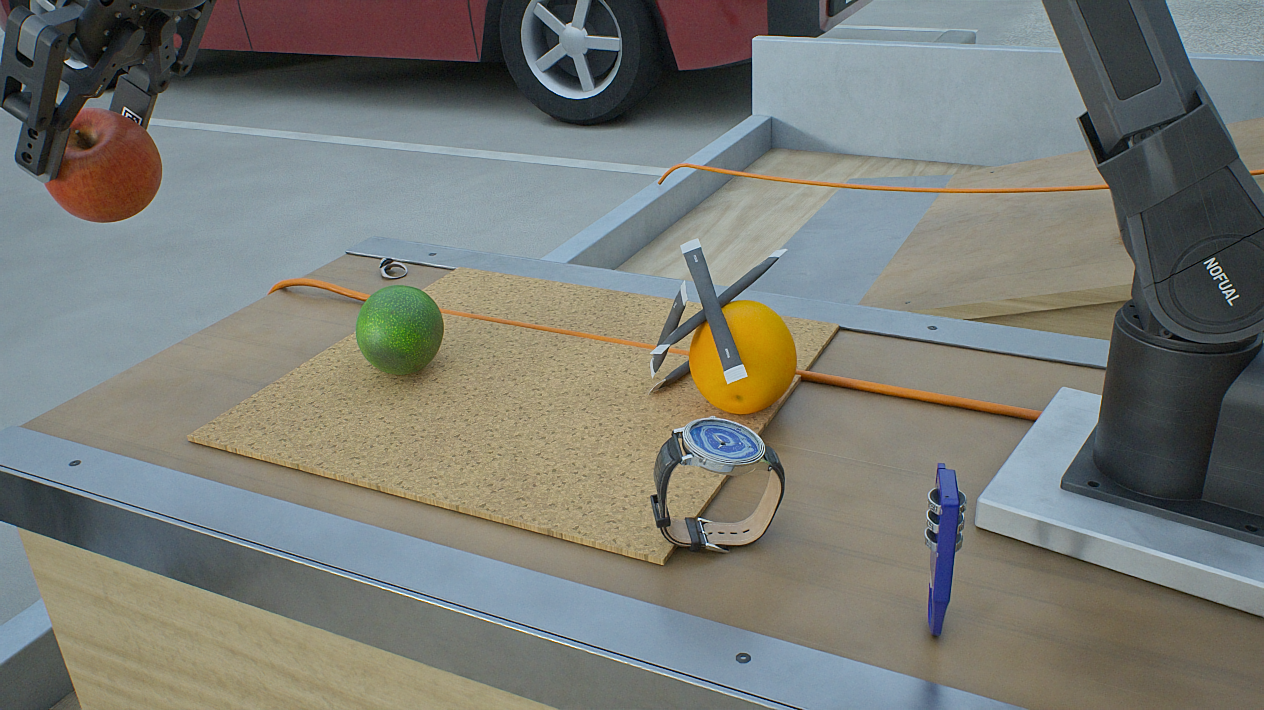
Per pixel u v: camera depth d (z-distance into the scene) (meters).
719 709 0.459
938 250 1.446
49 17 0.534
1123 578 0.512
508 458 0.625
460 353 0.751
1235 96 1.695
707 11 3.682
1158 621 0.484
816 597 0.510
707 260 1.570
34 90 0.542
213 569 0.587
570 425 0.656
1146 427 0.518
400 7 4.151
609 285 0.850
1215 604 0.492
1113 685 0.451
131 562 0.621
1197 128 0.441
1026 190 1.448
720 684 0.459
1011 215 1.490
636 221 1.596
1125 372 0.520
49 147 0.587
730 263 1.556
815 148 2.033
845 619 0.495
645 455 0.621
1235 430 0.503
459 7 4.047
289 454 0.641
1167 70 0.451
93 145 0.620
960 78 1.866
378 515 0.587
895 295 1.335
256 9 4.435
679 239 1.652
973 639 0.480
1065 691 0.449
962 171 1.884
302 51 4.458
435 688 0.549
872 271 1.443
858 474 0.601
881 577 0.521
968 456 0.612
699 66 3.794
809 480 0.598
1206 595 0.493
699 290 0.646
